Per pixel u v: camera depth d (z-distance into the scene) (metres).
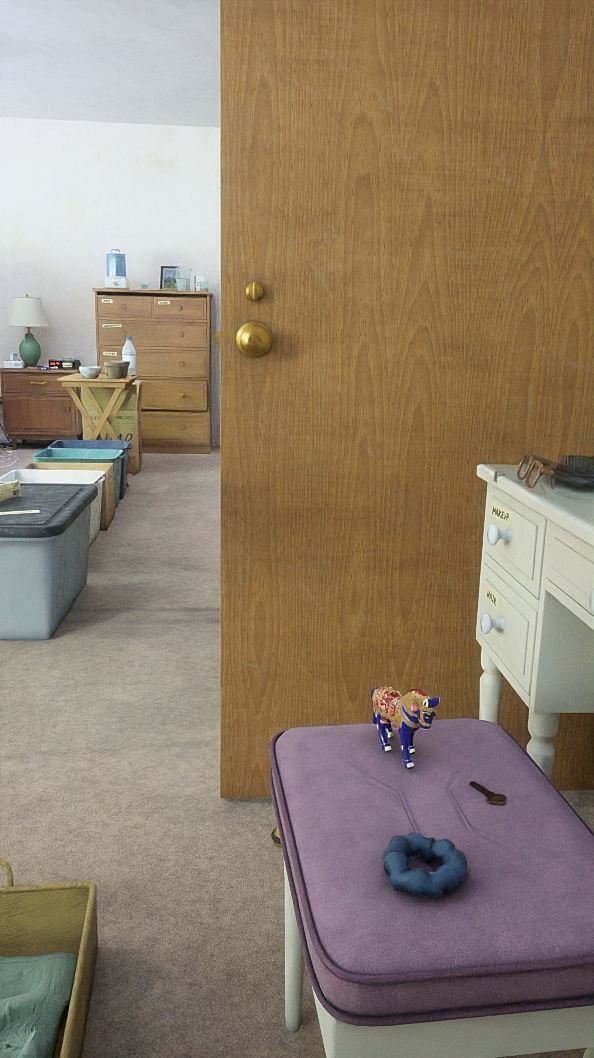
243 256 1.490
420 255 1.514
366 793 0.965
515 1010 0.730
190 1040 1.175
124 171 6.353
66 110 5.948
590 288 1.553
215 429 6.869
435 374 1.568
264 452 1.577
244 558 1.623
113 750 1.956
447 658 1.708
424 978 0.708
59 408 6.311
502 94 1.462
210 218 6.481
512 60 1.450
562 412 1.605
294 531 1.618
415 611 1.678
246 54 1.414
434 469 1.611
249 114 1.436
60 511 2.717
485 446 1.609
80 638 2.639
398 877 0.787
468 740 1.094
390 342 1.547
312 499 1.606
